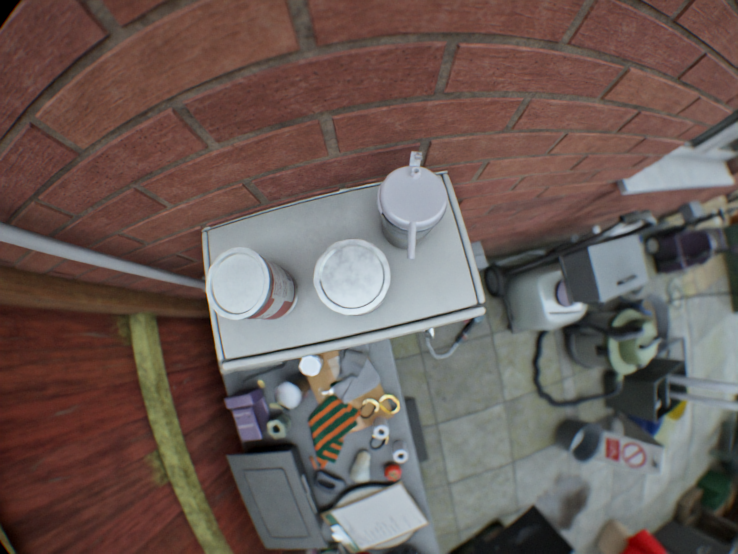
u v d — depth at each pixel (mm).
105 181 197
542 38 160
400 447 787
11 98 55
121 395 509
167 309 685
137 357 597
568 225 1078
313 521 684
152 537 388
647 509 1390
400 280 383
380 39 162
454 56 186
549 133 326
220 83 161
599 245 829
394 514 776
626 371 1140
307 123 241
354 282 277
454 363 1596
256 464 708
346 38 153
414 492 815
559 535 1034
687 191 787
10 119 66
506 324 1627
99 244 303
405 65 190
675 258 1403
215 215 362
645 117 270
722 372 1554
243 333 372
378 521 772
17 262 217
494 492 1481
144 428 549
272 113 212
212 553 527
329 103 220
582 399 1513
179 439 622
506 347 1609
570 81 215
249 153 257
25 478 159
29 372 259
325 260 279
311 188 371
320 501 807
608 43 150
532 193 577
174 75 133
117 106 130
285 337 372
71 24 51
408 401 1541
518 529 1280
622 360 1129
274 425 830
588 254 830
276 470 706
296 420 847
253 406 837
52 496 197
